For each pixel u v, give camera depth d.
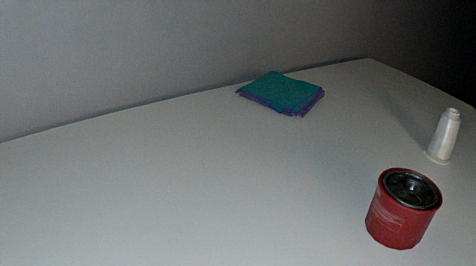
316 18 1.148
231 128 0.764
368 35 1.391
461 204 0.594
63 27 0.675
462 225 0.544
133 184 0.583
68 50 0.706
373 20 1.369
